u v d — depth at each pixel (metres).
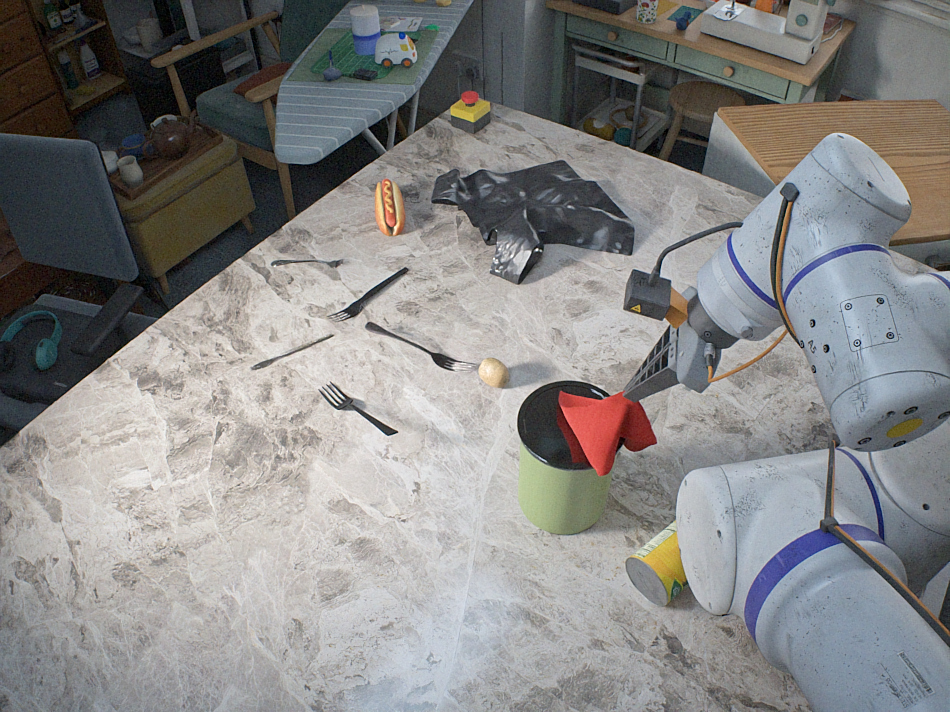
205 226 2.575
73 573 0.951
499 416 1.122
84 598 0.926
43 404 1.709
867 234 0.545
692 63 2.370
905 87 2.523
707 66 2.343
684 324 0.739
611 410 0.839
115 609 0.916
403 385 1.169
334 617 0.911
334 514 1.014
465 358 1.204
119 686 0.845
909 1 2.360
